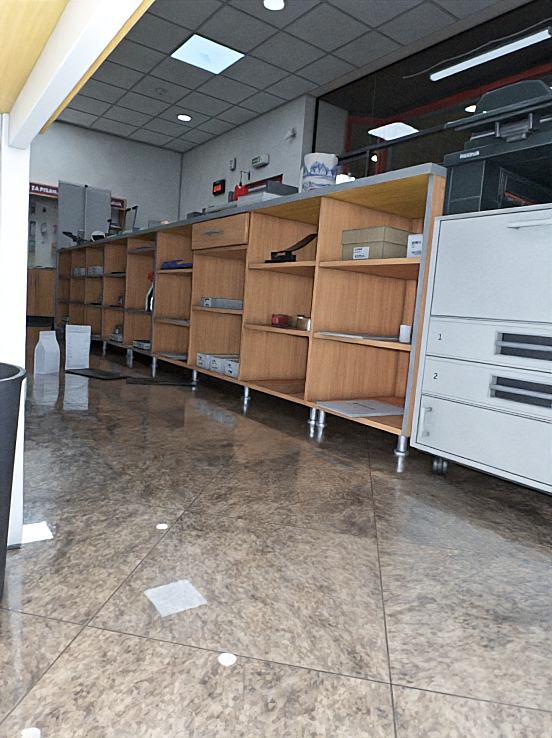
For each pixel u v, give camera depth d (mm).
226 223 2394
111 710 520
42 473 1193
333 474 1356
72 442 1463
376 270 1852
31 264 7416
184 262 3264
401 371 2204
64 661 585
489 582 843
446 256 1329
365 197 1810
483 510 1172
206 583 777
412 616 730
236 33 4652
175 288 3253
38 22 482
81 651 605
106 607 696
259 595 756
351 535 988
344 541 959
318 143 6040
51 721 500
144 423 1755
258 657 620
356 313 2029
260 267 2201
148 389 2427
